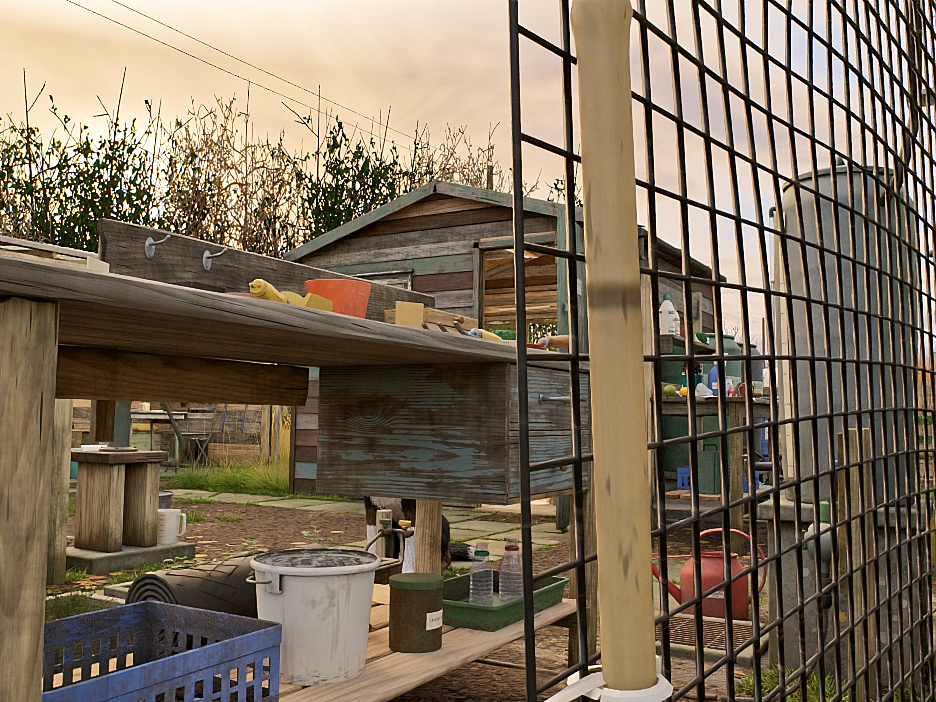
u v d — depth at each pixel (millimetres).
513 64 147
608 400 156
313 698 1295
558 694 148
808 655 2264
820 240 288
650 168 189
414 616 1560
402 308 1840
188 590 1478
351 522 5454
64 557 3331
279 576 1359
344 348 1440
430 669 1457
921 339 397
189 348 1485
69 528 4933
